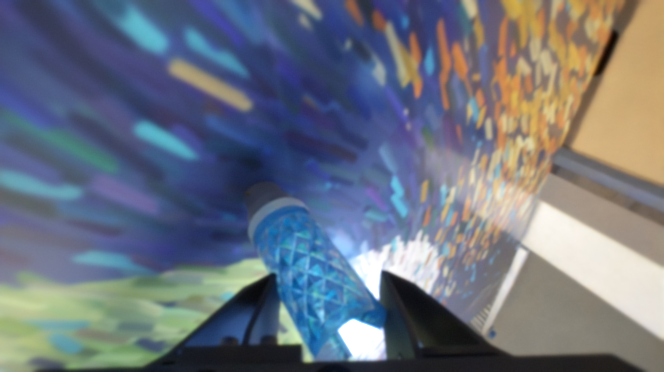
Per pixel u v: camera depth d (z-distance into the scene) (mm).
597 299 1374
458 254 416
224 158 138
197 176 136
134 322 164
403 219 268
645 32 463
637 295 549
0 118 90
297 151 159
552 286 1460
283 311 243
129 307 156
